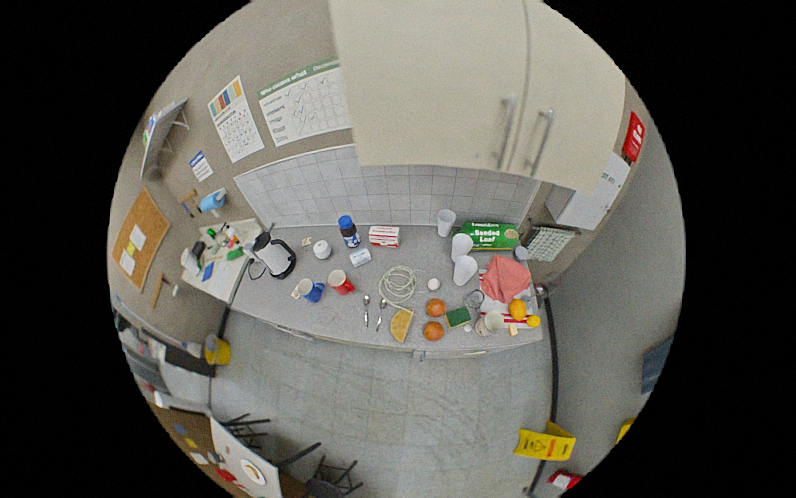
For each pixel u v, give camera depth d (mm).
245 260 933
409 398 1144
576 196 467
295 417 1004
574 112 160
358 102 264
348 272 818
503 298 648
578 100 129
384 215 921
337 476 638
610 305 557
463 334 618
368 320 684
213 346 1082
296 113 482
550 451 328
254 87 332
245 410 928
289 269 826
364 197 832
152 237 478
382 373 1284
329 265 849
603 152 186
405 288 752
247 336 1459
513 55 126
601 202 427
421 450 842
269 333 1496
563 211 554
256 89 343
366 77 219
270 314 710
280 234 1017
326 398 1149
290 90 393
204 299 1231
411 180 732
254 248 668
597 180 261
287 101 430
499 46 120
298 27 164
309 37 220
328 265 849
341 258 867
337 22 105
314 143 605
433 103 257
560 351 1012
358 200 850
